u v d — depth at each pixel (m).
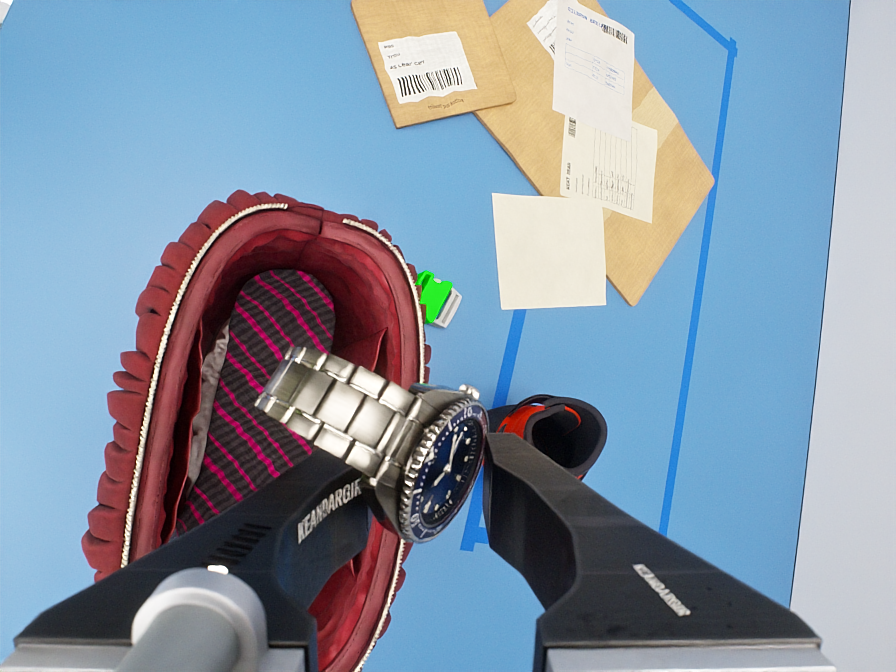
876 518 0.540
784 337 0.609
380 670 0.360
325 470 0.117
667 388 0.509
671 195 0.519
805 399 0.624
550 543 0.104
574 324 0.456
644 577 0.082
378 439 0.112
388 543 0.220
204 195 0.321
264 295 0.315
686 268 0.531
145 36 0.309
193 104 0.320
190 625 0.057
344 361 0.113
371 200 0.373
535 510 0.110
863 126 0.668
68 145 0.288
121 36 0.303
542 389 0.437
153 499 0.181
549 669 0.066
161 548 0.086
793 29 0.654
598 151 0.474
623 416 0.479
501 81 0.421
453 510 0.139
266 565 0.083
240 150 0.332
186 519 0.287
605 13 0.487
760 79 0.612
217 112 0.326
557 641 0.068
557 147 0.451
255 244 0.214
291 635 0.068
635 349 0.491
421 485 0.115
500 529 0.124
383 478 0.112
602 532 0.094
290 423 0.110
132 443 0.179
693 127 0.547
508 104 0.428
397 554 0.223
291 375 0.117
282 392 0.115
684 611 0.074
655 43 0.525
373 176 0.374
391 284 0.231
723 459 0.545
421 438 0.118
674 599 0.076
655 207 0.507
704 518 0.527
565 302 0.452
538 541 0.109
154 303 0.188
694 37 0.556
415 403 0.117
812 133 0.662
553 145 0.449
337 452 0.107
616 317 0.481
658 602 0.076
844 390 0.604
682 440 0.516
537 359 0.436
